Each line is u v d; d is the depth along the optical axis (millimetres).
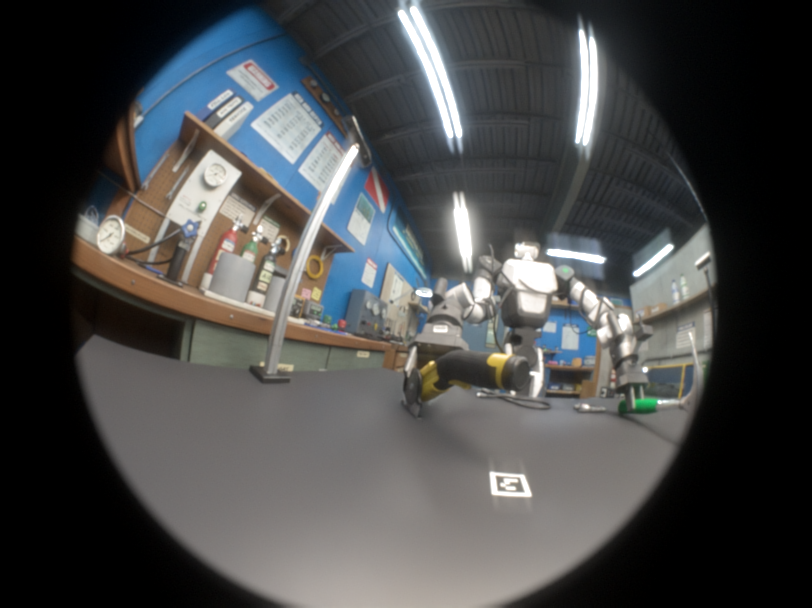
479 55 591
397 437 200
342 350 678
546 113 862
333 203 1370
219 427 97
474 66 632
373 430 208
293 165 964
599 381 990
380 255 2137
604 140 661
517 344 691
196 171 361
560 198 1625
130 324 242
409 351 364
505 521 54
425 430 232
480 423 272
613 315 290
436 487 107
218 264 392
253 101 519
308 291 1240
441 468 138
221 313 280
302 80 698
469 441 202
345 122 336
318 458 122
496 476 116
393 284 2451
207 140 351
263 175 632
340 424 202
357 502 81
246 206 744
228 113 349
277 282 585
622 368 205
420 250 3395
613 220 1285
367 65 898
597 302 484
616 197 1150
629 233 1403
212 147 398
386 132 1751
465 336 3587
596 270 2559
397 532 56
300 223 1048
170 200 358
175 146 264
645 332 154
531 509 57
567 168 1235
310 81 747
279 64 475
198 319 242
